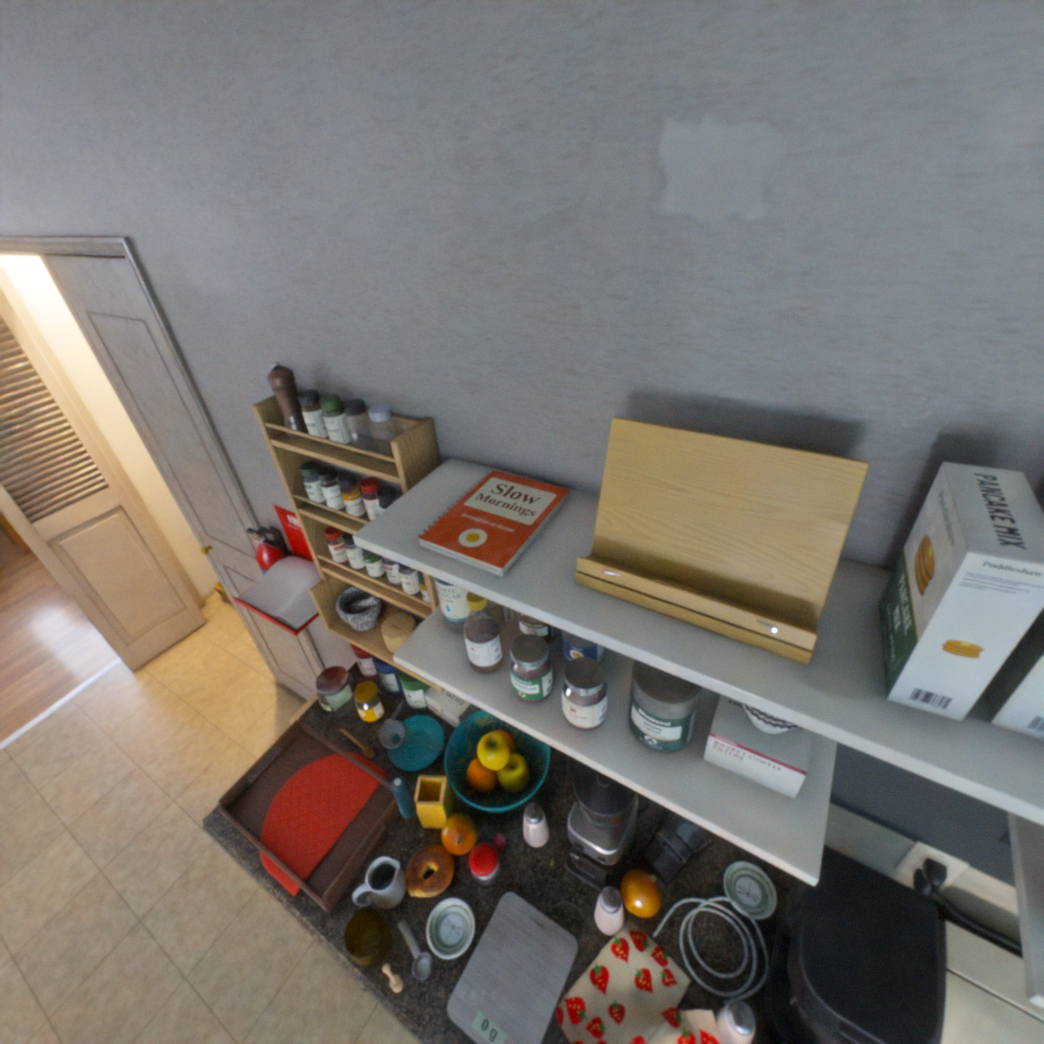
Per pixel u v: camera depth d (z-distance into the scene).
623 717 0.867
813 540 0.580
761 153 0.521
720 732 0.754
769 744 0.733
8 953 1.868
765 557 0.610
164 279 1.236
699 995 0.943
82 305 1.560
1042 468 0.534
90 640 3.087
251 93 0.815
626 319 0.685
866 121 0.469
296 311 1.037
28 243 1.489
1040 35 0.396
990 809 0.786
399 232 0.804
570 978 0.978
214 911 1.911
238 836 1.239
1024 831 0.685
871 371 0.569
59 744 2.539
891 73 0.446
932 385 0.547
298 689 2.567
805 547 0.585
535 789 1.161
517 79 0.603
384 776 1.304
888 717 0.518
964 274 0.488
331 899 1.090
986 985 0.791
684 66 0.517
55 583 3.556
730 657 0.591
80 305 1.568
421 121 0.691
